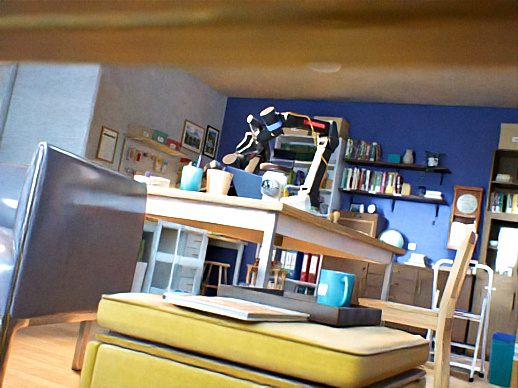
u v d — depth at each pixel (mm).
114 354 1131
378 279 6673
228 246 7885
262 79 7302
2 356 1534
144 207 2205
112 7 231
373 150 7133
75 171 1715
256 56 257
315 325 1187
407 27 203
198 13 236
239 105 8270
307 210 2549
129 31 254
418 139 7127
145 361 1104
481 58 218
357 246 3035
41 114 5205
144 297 1176
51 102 5177
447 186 6894
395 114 7298
